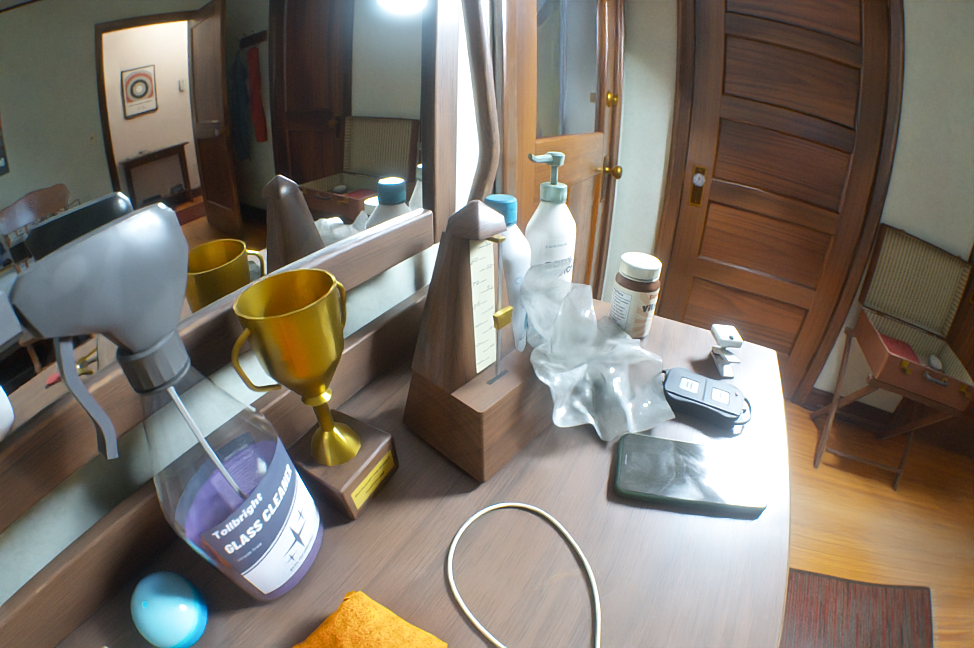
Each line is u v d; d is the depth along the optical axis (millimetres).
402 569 247
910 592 532
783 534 234
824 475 1099
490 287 297
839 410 1329
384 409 396
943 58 432
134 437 236
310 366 220
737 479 284
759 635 167
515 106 607
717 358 440
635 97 1307
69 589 135
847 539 833
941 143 613
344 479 267
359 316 460
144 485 221
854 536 831
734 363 443
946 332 816
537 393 338
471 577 242
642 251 1623
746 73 1025
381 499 301
